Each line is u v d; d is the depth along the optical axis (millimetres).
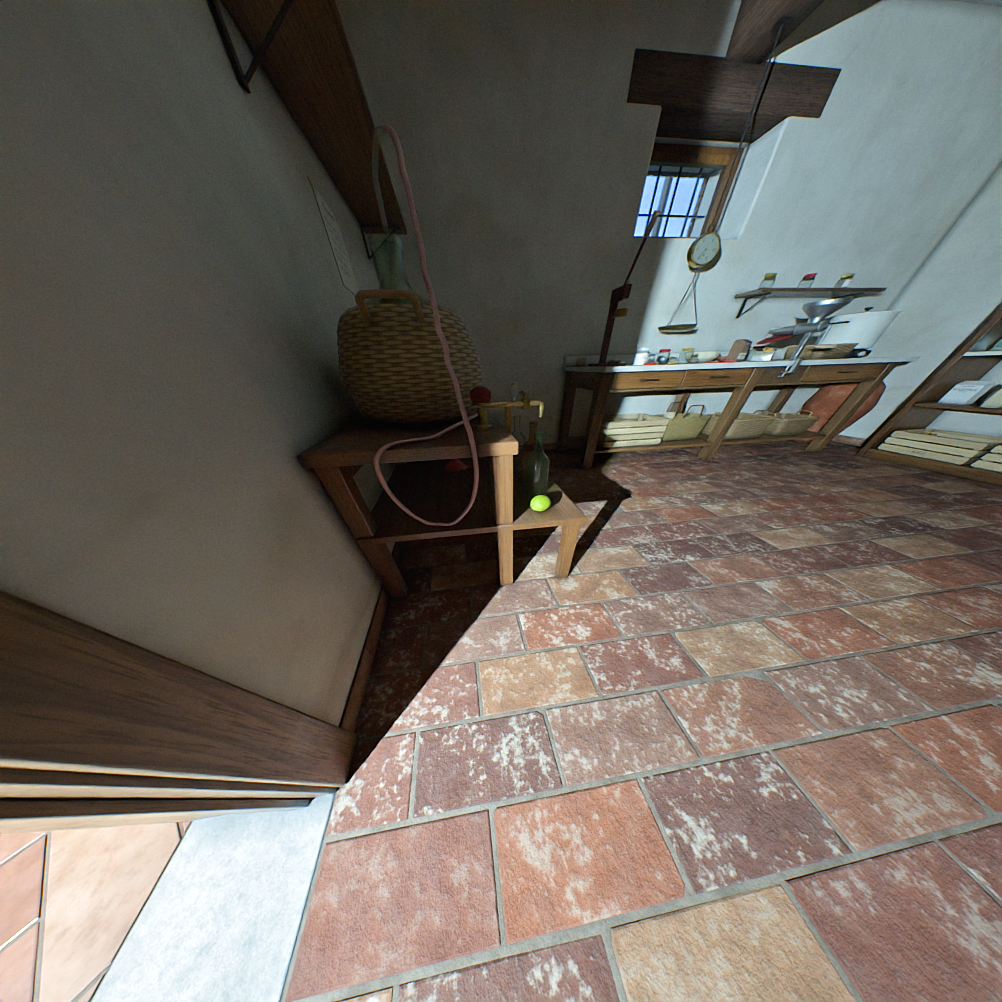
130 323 284
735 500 1499
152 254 317
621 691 647
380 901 400
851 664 688
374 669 711
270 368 497
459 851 439
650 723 587
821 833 446
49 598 204
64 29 265
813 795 484
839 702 613
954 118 1440
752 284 1825
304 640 480
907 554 1056
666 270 1708
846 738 555
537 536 1241
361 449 553
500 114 1234
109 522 245
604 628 800
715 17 1146
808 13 1059
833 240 1724
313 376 649
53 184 241
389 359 586
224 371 394
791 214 1610
